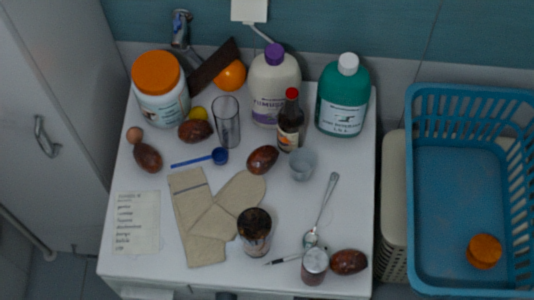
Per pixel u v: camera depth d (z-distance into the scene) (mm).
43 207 1795
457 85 1609
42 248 2218
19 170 1556
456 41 1493
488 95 1618
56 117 1278
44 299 2243
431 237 1704
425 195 1752
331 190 1495
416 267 1671
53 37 1202
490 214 1728
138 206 1488
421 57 1565
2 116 1294
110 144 1636
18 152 1455
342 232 1461
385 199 1759
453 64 1580
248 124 1572
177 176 1514
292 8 1438
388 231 1722
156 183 1511
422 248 1692
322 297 1433
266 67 1363
